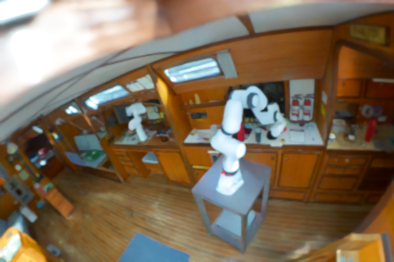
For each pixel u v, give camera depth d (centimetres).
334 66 65.2
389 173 63.5
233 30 66.1
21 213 288.9
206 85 150.1
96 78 106.6
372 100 76.1
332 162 99.7
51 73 13.5
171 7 27.7
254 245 138.8
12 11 7.5
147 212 233.7
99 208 276.4
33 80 12.1
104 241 210.9
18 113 45.8
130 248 189.4
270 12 35.1
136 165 279.6
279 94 138.1
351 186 96.5
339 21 41.2
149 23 25.3
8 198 279.0
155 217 221.0
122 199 276.7
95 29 17.0
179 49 101.4
